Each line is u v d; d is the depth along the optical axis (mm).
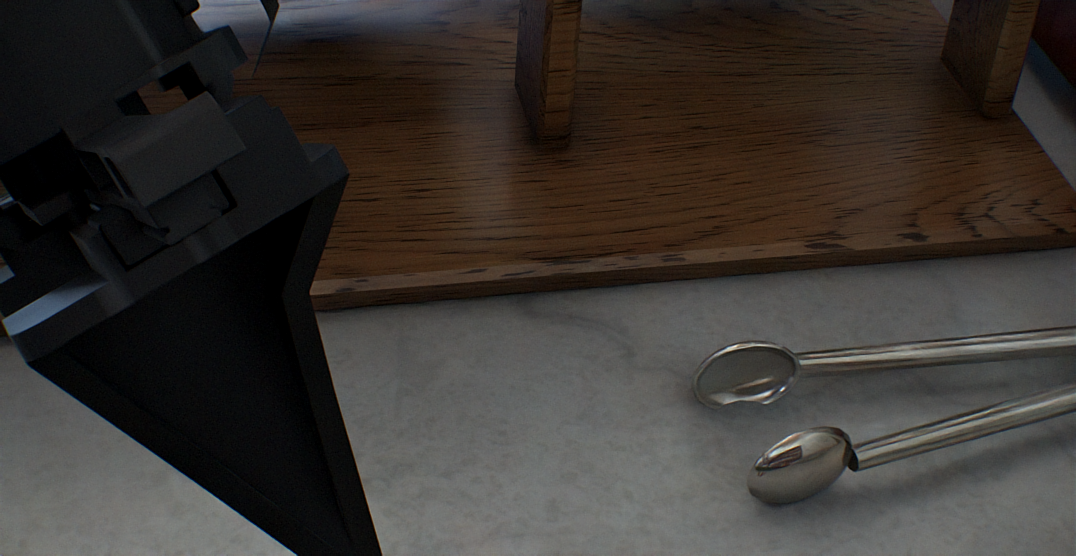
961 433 502
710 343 545
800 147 614
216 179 287
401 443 502
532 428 510
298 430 321
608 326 549
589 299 559
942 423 501
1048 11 657
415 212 570
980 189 600
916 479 503
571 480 494
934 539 485
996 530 489
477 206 574
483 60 646
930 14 695
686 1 691
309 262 300
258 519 317
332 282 539
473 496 487
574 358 536
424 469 494
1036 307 570
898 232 578
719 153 608
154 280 279
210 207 255
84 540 465
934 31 684
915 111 637
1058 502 500
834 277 576
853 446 492
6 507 473
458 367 529
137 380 307
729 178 596
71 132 299
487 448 502
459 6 676
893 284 575
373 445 500
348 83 628
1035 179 607
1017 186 603
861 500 495
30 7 297
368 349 533
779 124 625
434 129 608
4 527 467
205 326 310
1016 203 595
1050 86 680
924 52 671
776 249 568
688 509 488
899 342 531
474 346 537
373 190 578
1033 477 507
